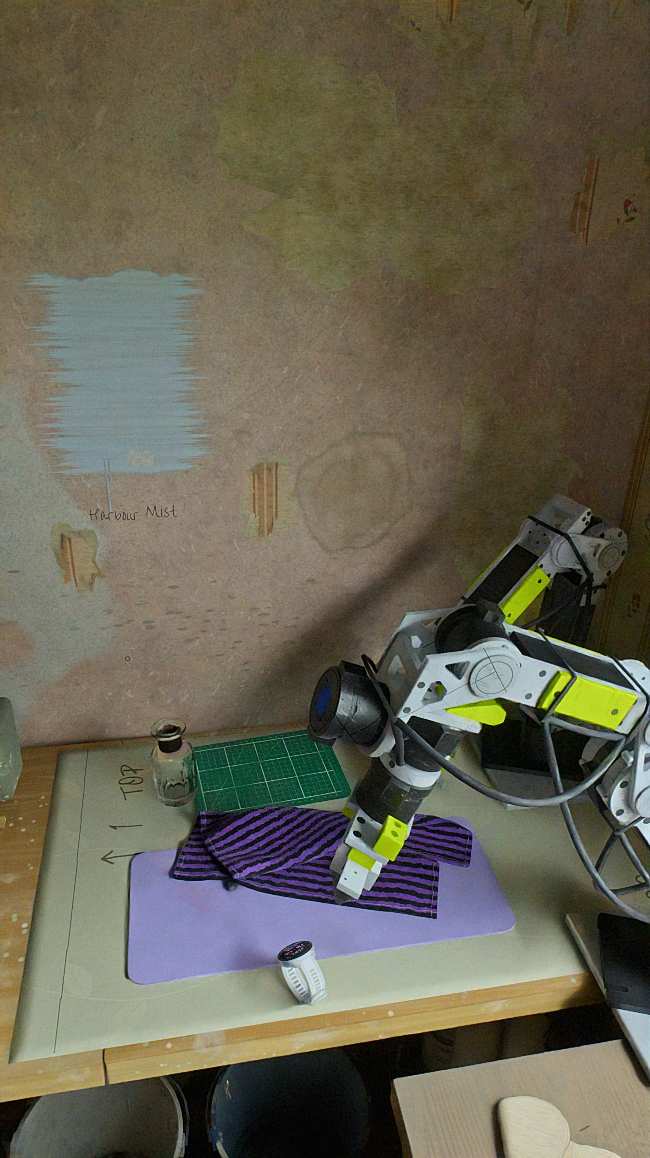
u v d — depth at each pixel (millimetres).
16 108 945
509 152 1066
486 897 1080
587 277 1162
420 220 1085
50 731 1348
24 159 970
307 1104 1554
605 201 1117
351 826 714
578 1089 861
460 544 1328
